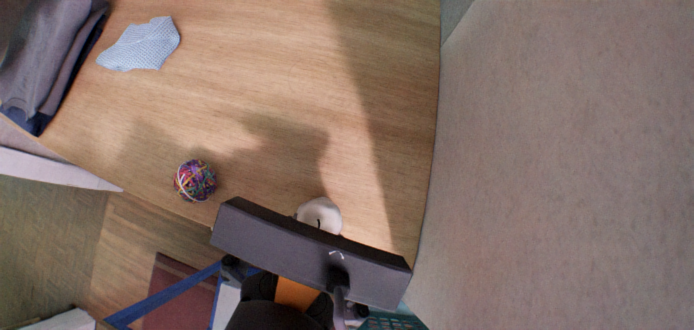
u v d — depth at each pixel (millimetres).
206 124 374
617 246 72
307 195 346
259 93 390
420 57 416
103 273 1046
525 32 187
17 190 1143
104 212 1151
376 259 132
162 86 393
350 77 400
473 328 159
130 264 1077
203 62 407
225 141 367
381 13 443
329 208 234
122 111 379
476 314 163
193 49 415
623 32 83
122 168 350
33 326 616
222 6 446
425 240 314
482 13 278
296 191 348
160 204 336
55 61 328
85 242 1090
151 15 444
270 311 137
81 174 891
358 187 350
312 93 391
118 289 1027
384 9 447
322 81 397
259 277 182
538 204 141
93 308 974
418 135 374
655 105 63
